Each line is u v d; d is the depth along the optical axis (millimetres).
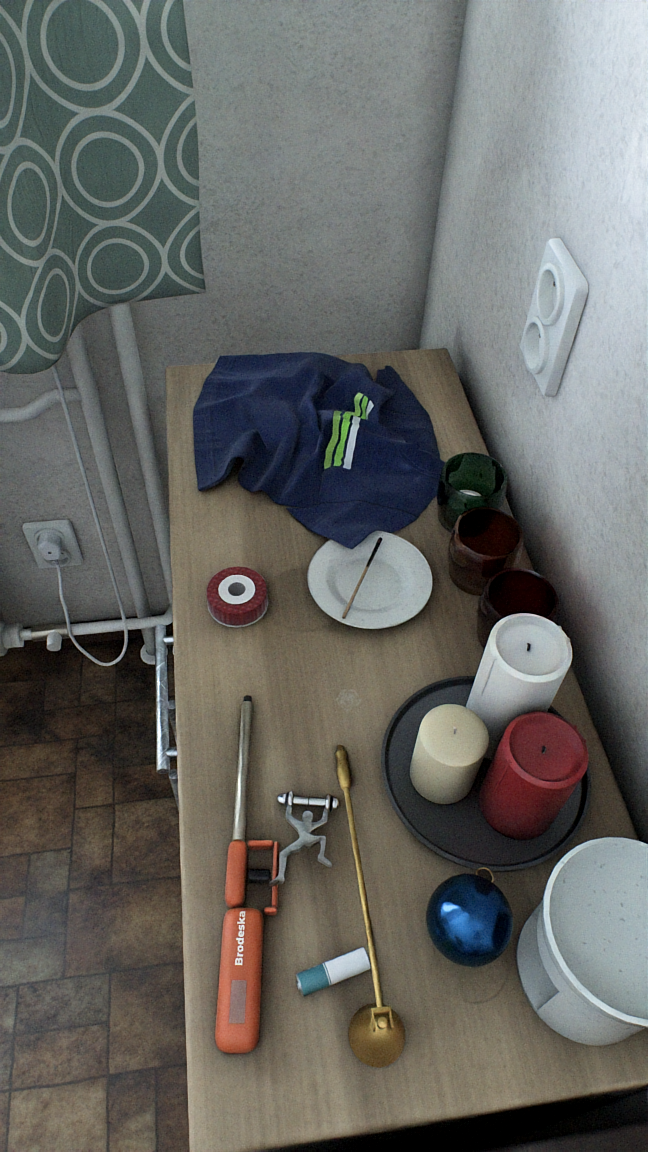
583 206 646
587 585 706
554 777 536
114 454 1291
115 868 1374
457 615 734
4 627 1464
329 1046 518
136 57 581
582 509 701
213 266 1062
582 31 621
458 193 955
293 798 610
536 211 738
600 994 456
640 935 481
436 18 873
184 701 673
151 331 1125
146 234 686
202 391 921
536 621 574
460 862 583
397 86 921
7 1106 1160
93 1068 1191
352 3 852
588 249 645
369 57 894
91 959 1284
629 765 659
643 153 553
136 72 587
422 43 891
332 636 717
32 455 1269
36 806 1438
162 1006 1244
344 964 536
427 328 1150
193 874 584
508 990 541
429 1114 497
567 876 495
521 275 787
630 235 580
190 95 620
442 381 945
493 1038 523
